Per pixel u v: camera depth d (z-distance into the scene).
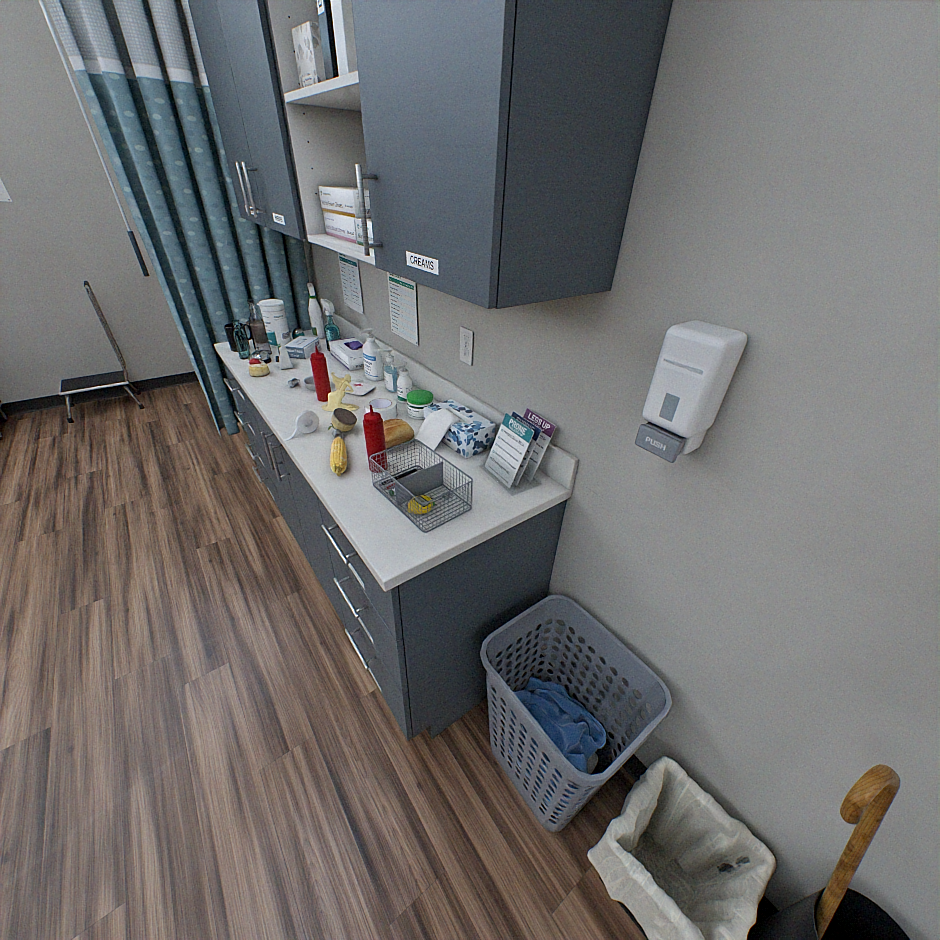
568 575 1.363
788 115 0.610
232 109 1.522
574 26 0.600
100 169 2.934
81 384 3.221
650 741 1.298
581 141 0.696
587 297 0.973
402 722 1.357
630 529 1.091
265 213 1.602
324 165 1.322
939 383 0.574
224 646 1.753
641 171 0.793
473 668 1.418
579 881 1.206
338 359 1.952
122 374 3.397
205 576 2.047
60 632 1.784
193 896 1.158
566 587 1.393
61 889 1.164
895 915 0.860
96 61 1.617
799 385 0.700
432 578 1.031
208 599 1.940
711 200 0.717
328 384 1.588
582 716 1.382
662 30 0.688
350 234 1.257
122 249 3.182
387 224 0.927
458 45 0.616
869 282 0.597
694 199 0.737
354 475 1.225
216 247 2.016
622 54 0.666
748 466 0.805
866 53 0.536
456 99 0.651
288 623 1.850
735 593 0.911
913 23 0.502
